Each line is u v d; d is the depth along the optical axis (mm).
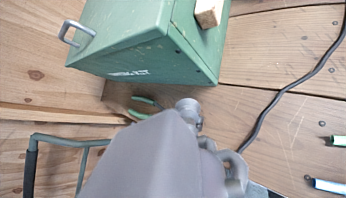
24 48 354
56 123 478
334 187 100
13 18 310
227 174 619
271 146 149
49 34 401
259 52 176
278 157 143
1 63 313
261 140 157
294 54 150
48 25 392
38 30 373
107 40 125
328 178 111
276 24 167
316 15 138
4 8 283
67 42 206
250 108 172
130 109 332
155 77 238
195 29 119
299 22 150
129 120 688
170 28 88
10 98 349
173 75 196
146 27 82
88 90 557
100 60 194
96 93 590
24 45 352
